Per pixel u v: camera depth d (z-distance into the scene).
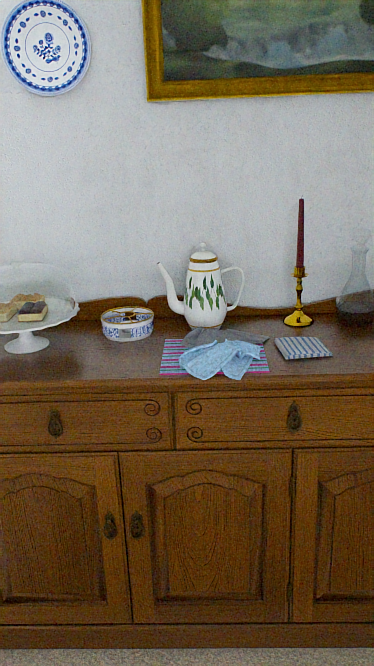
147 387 1.395
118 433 1.463
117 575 1.612
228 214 1.718
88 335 1.684
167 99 1.575
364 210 1.703
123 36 1.568
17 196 1.719
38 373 1.445
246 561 1.585
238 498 1.518
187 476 1.510
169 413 1.445
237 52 1.544
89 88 1.614
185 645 1.693
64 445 1.479
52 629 1.683
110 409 1.441
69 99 1.625
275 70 1.556
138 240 1.752
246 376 1.384
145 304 1.788
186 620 1.659
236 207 1.711
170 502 1.529
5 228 1.751
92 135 1.655
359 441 1.451
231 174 1.680
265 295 1.798
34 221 1.742
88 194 1.711
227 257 1.761
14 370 1.469
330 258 1.753
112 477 1.507
